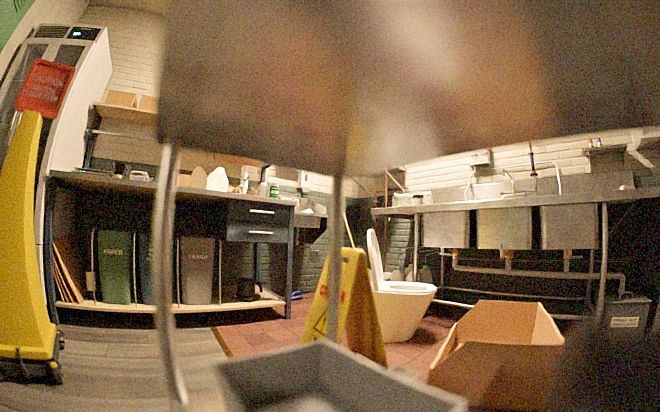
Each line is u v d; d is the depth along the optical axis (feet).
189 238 4.365
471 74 0.688
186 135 1.304
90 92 3.193
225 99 0.937
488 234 4.336
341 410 1.407
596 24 0.251
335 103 1.003
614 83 0.409
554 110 0.749
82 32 2.134
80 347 1.890
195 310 4.099
